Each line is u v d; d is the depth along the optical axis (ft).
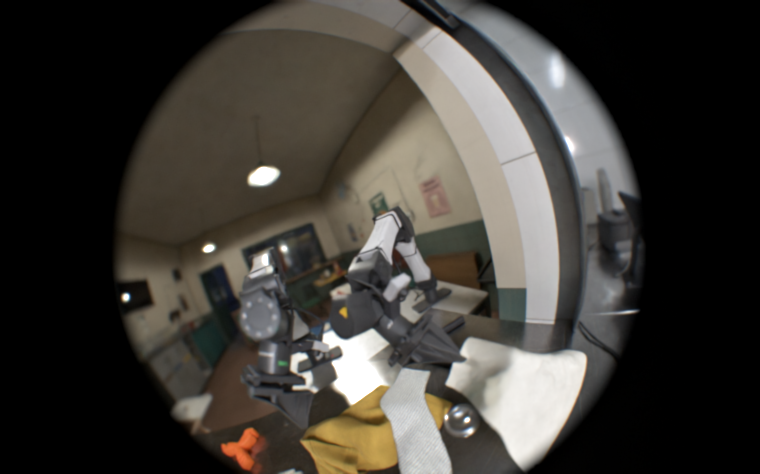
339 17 0.306
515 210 0.751
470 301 1.765
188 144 2.185
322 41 1.772
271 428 0.517
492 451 0.197
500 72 0.445
